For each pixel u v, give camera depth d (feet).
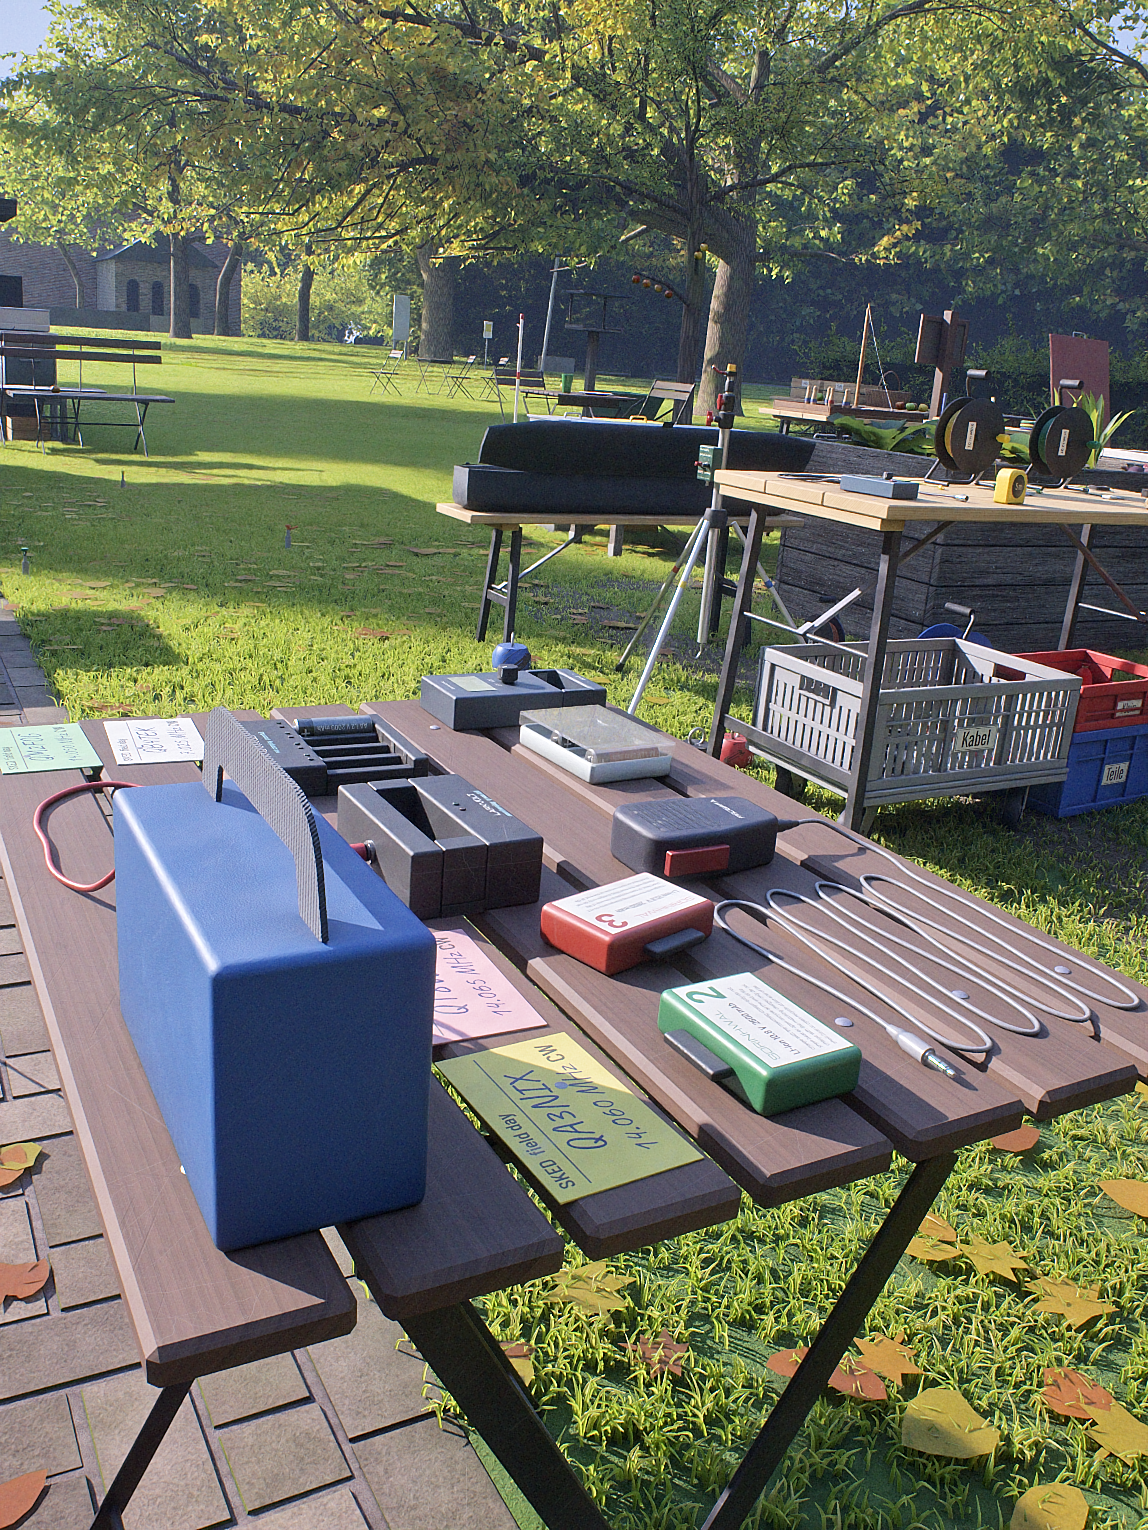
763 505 9.048
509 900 1.971
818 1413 3.978
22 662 11.939
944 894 2.162
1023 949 1.972
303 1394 3.898
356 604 15.247
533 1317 4.302
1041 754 9.539
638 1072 1.578
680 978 1.792
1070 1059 1.652
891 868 2.261
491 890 1.949
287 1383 3.936
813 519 16.270
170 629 13.337
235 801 1.467
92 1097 1.400
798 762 8.820
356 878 1.285
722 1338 4.267
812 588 16.403
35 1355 3.947
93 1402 3.794
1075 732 9.534
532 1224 1.257
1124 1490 3.742
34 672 11.634
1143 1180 5.226
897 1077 1.578
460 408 66.189
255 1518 3.470
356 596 15.891
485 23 142.128
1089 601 15.834
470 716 2.863
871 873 2.231
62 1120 5.153
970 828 9.473
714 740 9.624
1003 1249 4.709
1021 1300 4.548
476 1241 1.225
